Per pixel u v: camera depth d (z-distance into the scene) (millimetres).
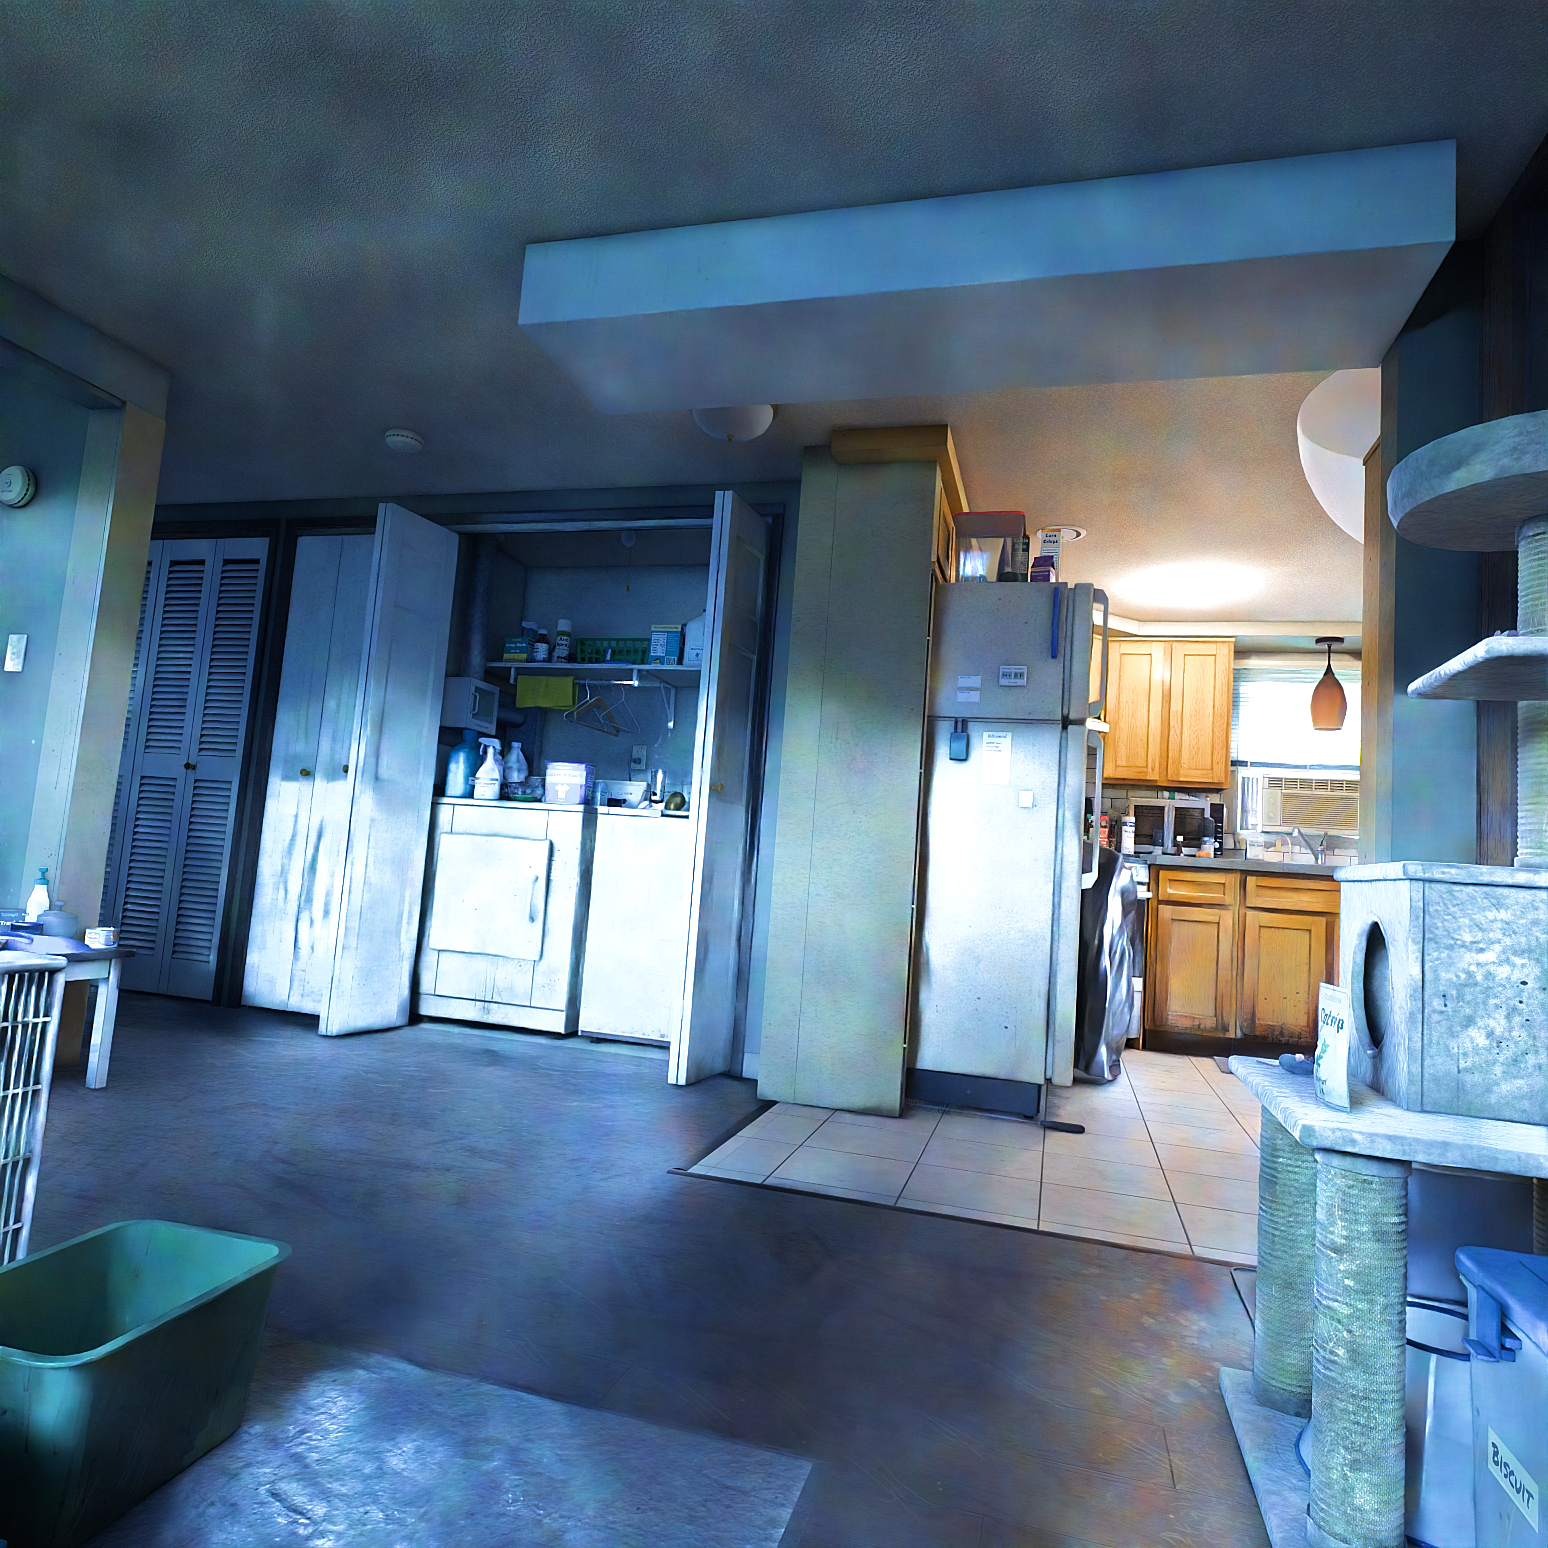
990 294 2112
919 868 3339
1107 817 5209
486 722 4640
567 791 4055
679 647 4468
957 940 3280
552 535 4566
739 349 2411
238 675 4347
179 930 4284
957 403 3028
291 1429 1222
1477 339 2109
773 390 2604
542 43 1798
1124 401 2940
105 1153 2206
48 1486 967
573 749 4930
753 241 2228
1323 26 1646
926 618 3229
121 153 2178
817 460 3392
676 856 3896
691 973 3274
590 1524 1089
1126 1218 2282
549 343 2450
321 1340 1454
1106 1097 3636
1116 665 5311
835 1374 1469
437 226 2352
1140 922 4842
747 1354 1509
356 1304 1577
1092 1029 3783
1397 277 1956
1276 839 5291
